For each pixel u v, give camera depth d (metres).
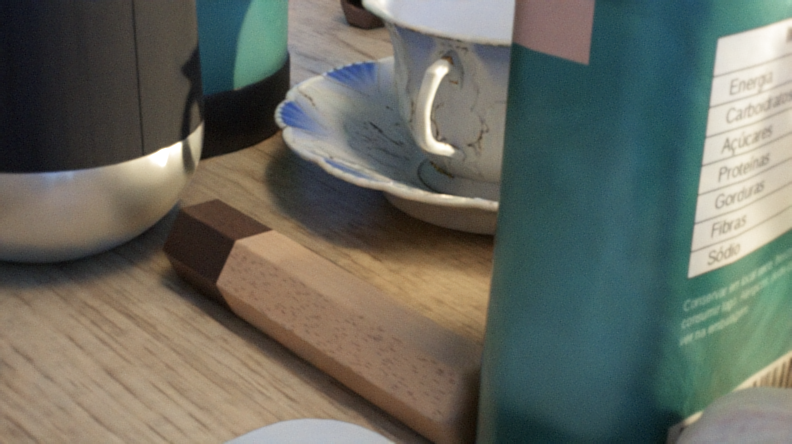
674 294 0.317
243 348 0.419
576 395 0.329
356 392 0.398
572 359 0.327
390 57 0.578
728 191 0.317
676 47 0.295
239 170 0.537
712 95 0.303
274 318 0.409
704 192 0.312
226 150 0.548
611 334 0.320
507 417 0.343
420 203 0.499
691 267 0.318
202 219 0.440
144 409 0.388
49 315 0.432
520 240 0.327
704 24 0.294
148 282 0.454
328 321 0.396
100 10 0.416
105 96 0.424
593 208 0.312
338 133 0.526
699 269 0.320
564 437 0.334
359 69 0.568
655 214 0.309
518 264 0.330
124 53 0.424
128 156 0.434
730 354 0.341
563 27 0.304
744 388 0.327
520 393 0.339
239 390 0.398
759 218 0.330
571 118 0.309
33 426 0.378
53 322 0.428
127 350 0.415
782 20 0.311
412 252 0.481
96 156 0.428
